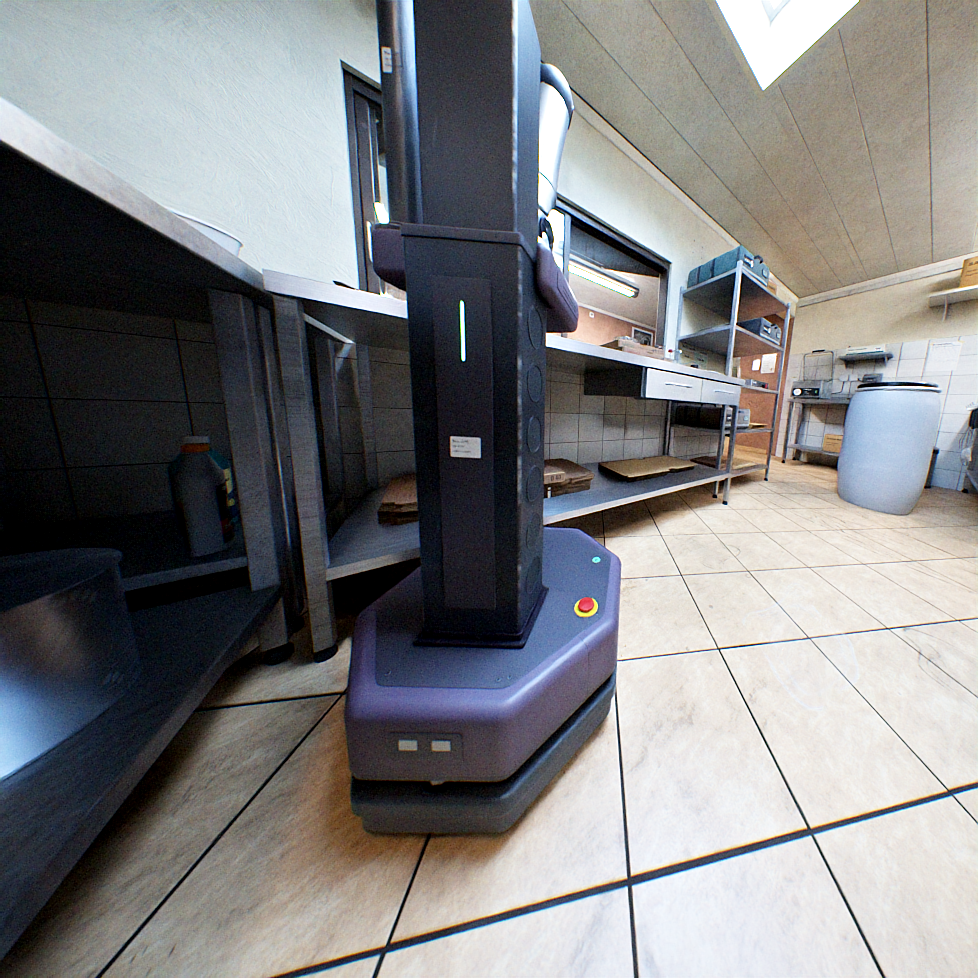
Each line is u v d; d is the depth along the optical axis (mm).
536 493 462
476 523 392
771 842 389
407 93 386
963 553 1299
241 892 325
